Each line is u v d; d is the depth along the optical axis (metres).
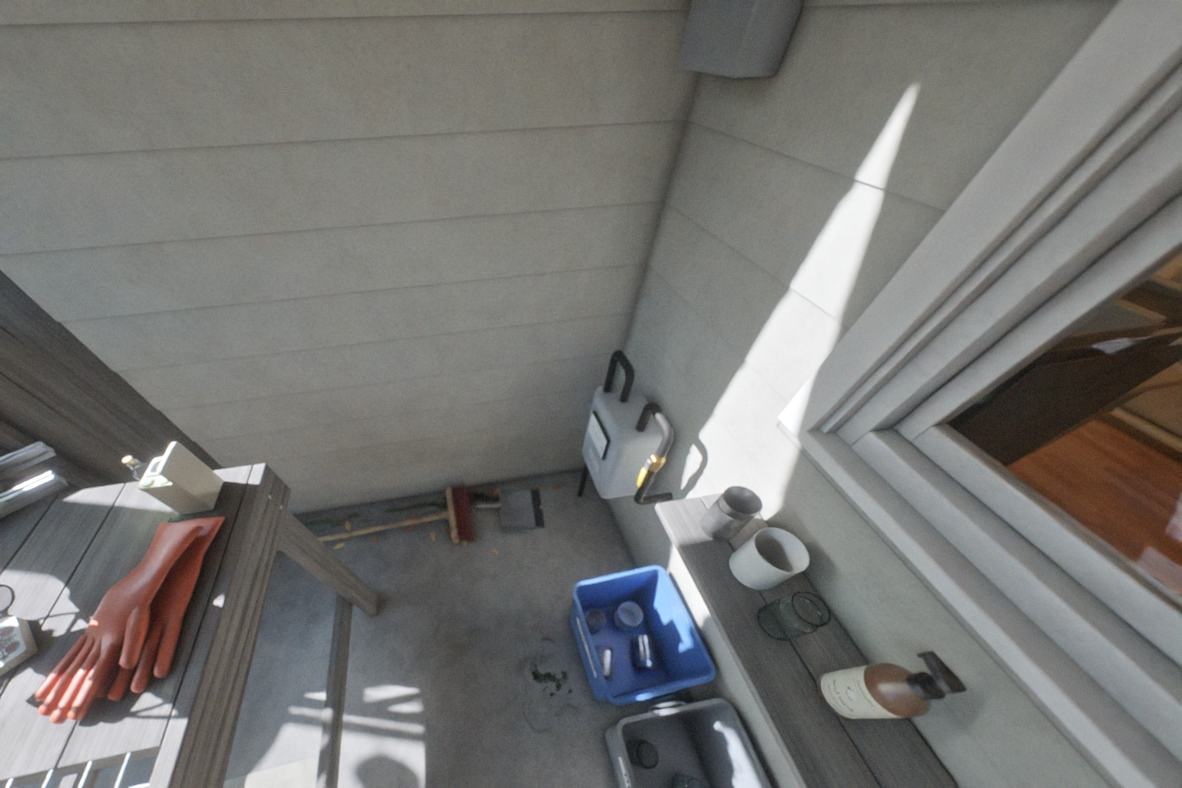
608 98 0.759
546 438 1.627
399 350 1.140
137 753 0.506
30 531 0.701
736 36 0.570
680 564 1.168
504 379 1.312
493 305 1.078
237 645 0.623
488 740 1.182
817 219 0.572
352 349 1.108
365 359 1.142
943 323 0.455
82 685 0.511
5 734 0.500
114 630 0.541
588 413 1.543
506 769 1.136
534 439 1.617
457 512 1.672
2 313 0.880
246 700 1.261
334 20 0.617
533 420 1.514
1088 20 0.320
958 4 0.393
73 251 0.797
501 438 1.571
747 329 0.742
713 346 0.852
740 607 0.661
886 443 0.552
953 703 0.499
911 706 0.457
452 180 0.821
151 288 0.878
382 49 0.652
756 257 0.691
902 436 0.561
